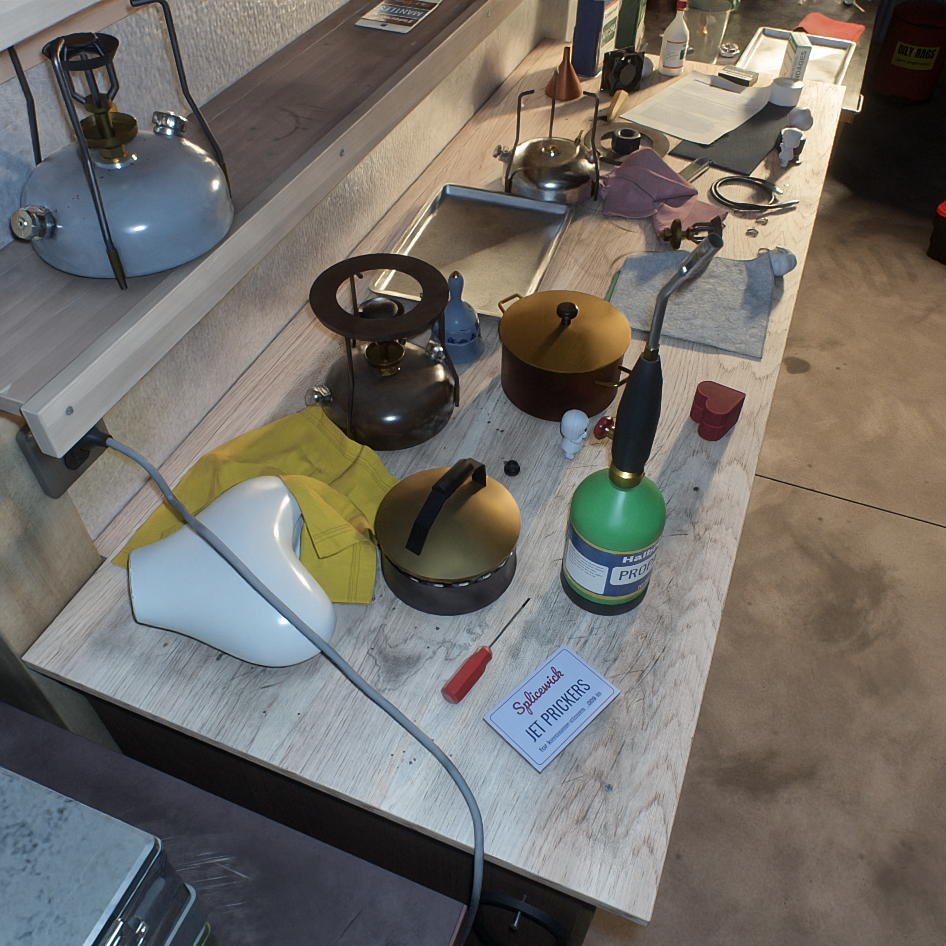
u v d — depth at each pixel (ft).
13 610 2.885
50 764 2.911
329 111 3.175
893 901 5.482
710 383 3.733
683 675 2.946
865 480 7.981
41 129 2.557
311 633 2.687
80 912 1.380
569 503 3.470
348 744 2.764
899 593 7.114
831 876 5.582
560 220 4.924
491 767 2.716
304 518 3.082
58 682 3.218
